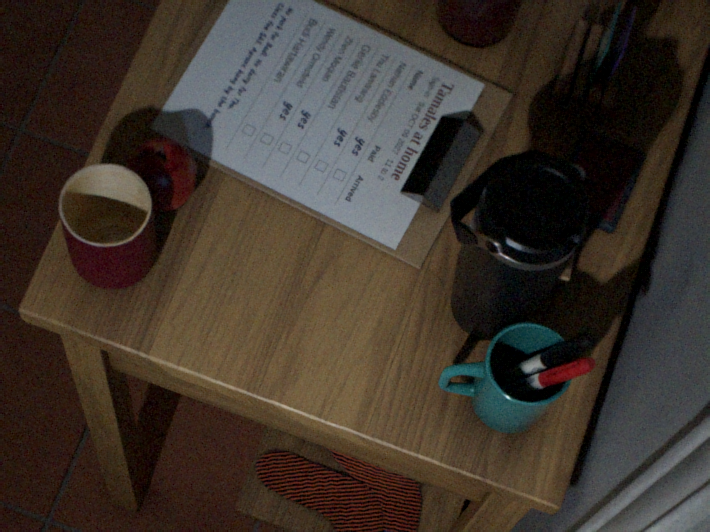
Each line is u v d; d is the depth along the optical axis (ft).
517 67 4.371
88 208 4.020
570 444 4.048
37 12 7.110
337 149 4.224
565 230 3.486
